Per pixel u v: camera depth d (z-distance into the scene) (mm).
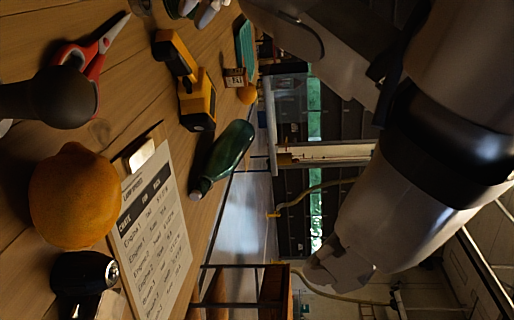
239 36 1228
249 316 6072
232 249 4881
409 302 11541
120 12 445
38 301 290
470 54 74
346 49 120
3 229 259
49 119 210
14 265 268
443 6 76
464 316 10326
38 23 302
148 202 494
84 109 223
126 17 446
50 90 203
